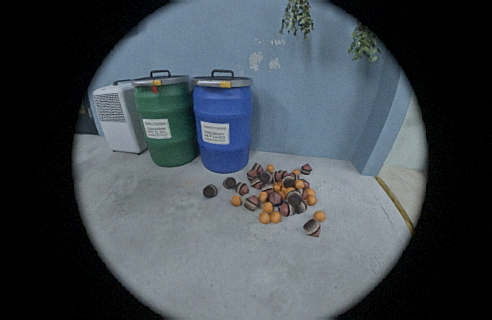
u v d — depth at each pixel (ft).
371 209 2.398
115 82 2.900
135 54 2.968
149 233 1.887
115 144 3.354
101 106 2.852
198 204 2.369
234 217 2.205
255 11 2.400
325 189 2.797
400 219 2.191
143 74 3.204
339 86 2.888
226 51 2.822
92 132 4.300
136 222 2.000
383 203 2.513
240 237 1.950
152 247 1.735
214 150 2.717
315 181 2.983
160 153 2.909
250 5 2.350
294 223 2.163
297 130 3.495
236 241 1.901
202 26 2.613
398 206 2.428
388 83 2.448
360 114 3.106
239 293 1.414
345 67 2.689
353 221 2.199
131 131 3.132
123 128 3.085
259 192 2.658
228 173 3.051
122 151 3.477
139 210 2.177
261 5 2.332
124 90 2.742
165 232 1.926
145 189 2.557
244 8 2.388
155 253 1.679
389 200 2.575
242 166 3.128
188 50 2.870
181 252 1.728
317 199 2.577
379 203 2.514
